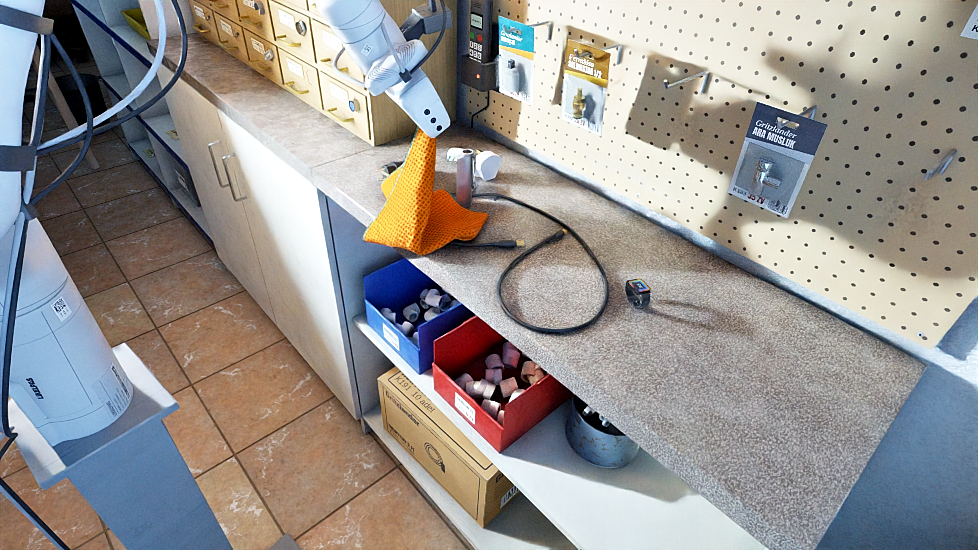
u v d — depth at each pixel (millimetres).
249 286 1930
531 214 971
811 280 800
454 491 1365
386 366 1544
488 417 1036
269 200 1350
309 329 1561
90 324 551
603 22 883
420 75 711
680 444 614
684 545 946
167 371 1800
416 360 1191
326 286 1289
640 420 637
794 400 670
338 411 1705
